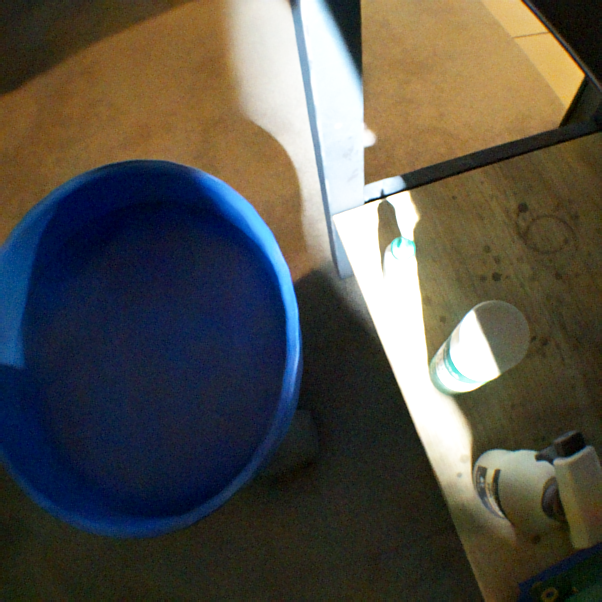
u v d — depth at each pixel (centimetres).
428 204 59.0
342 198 55.9
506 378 50.9
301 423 65.9
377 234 57.6
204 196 50.6
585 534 23.5
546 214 58.2
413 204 59.0
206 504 35.8
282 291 42.8
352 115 42.3
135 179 50.0
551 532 43.8
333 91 38.3
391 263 48.1
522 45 102.4
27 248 48.2
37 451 43.3
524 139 64.4
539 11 7.1
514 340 34.0
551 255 56.1
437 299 54.5
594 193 59.2
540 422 48.8
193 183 48.4
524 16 106.8
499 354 33.7
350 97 39.8
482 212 58.4
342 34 32.6
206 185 47.2
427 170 62.6
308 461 68.6
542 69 99.4
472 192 59.5
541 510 29.5
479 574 42.5
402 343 52.8
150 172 48.6
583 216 58.0
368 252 56.8
